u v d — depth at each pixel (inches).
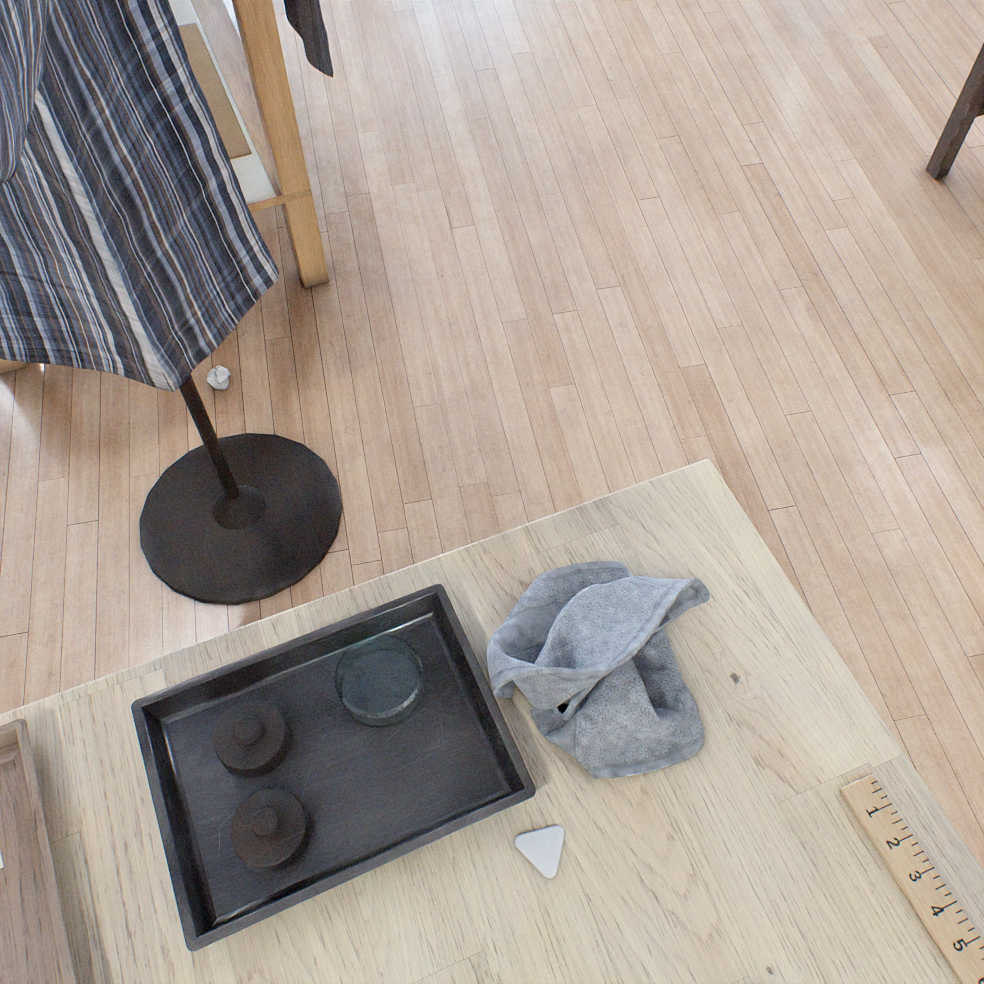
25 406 78.63
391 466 75.43
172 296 45.27
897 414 78.18
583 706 30.41
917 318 83.84
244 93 84.24
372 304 84.84
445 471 75.17
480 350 81.94
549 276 86.70
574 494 74.01
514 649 32.14
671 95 100.86
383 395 79.29
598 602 32.38
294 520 71.71
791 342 82.39
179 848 28.64
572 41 106.03
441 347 82.13
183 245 44.81
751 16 108.43
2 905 28.47
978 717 64.45
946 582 69.90
